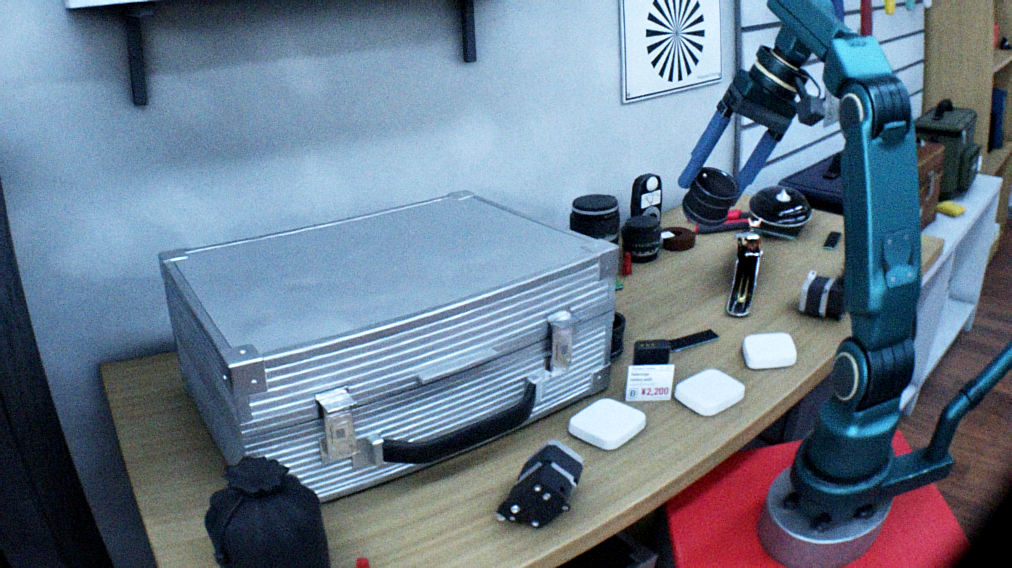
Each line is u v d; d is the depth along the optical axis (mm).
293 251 751
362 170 969
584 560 744
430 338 582
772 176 1379
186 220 868
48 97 787
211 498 450
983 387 393
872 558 393
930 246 830
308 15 923
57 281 799
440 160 1022
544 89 1096
